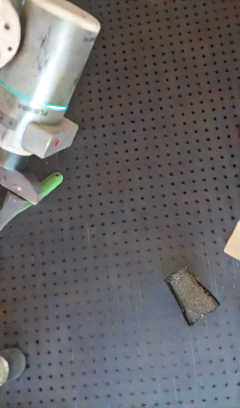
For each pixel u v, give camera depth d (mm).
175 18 1067
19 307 942
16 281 956
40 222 987
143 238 945
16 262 967
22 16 490
